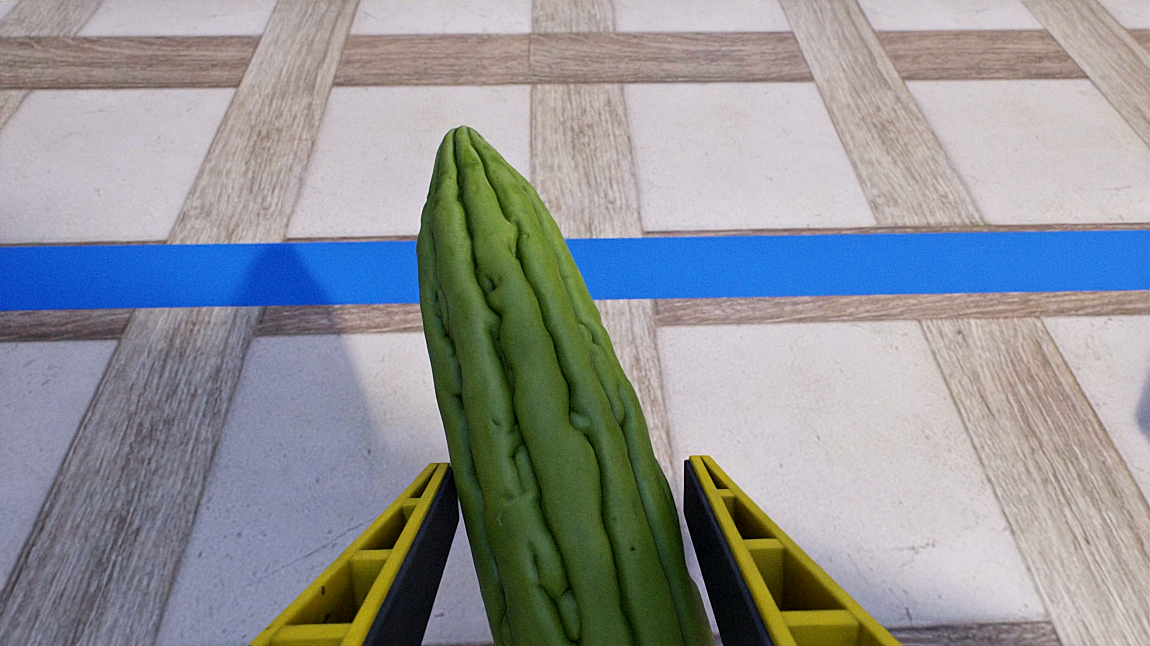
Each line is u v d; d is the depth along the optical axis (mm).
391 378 213
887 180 275
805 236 254
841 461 198
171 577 174
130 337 221
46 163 273
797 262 246
